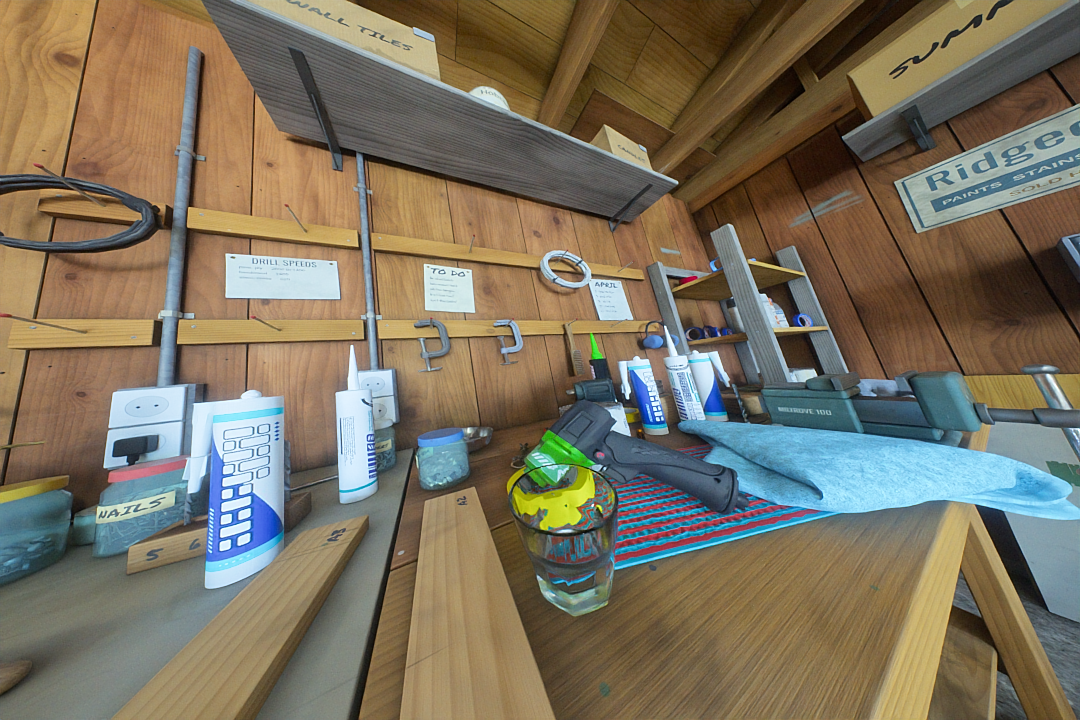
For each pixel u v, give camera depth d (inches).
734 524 8.25
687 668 4.64
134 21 22.35
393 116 24.05
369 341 23.45
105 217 18.04
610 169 33.42
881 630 4.92
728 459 11.81
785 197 45.57
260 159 23.92
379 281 25.82
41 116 18.46
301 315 22.27
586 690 4.48
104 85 20.41
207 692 4.64
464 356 27.71
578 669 4.81
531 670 4.44
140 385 17.33
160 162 20.72
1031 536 27.31
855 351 39.93
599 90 39.14
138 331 17.36
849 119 38.21
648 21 35.40
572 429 10.66
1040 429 27.51
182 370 18.36
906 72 28.09
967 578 18.16
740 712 4.01
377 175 28.59
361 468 13.63
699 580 6.43
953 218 31.61
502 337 28.00
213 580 7.97
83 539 11.61
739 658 4.71
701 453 14.49
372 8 29.66
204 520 10.72
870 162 36.88
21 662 5.79
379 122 24.46
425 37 22.96
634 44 37.35
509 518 10.12
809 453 10.10
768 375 31.66
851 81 31.63
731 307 37.12
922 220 33.54
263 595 6.81
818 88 40.80
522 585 6.85
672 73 41.67
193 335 18.47
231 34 17.61
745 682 4.36
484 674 4.46
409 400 24.28
